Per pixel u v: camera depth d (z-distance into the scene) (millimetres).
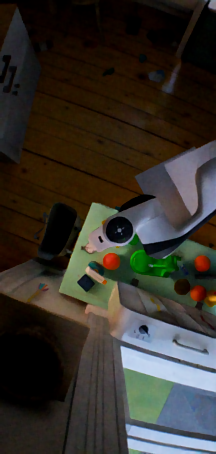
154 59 2143
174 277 1524
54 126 2067
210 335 1028
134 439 739
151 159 2189
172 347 990
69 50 2038
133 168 2173
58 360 529
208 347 1010
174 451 758
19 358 574
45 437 478
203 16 2177
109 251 1469
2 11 1234
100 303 1476
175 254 1517
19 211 2067
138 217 815
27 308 597
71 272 1447
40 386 565
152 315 1009
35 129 2046
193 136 2225
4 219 2052
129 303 1060
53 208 1861
